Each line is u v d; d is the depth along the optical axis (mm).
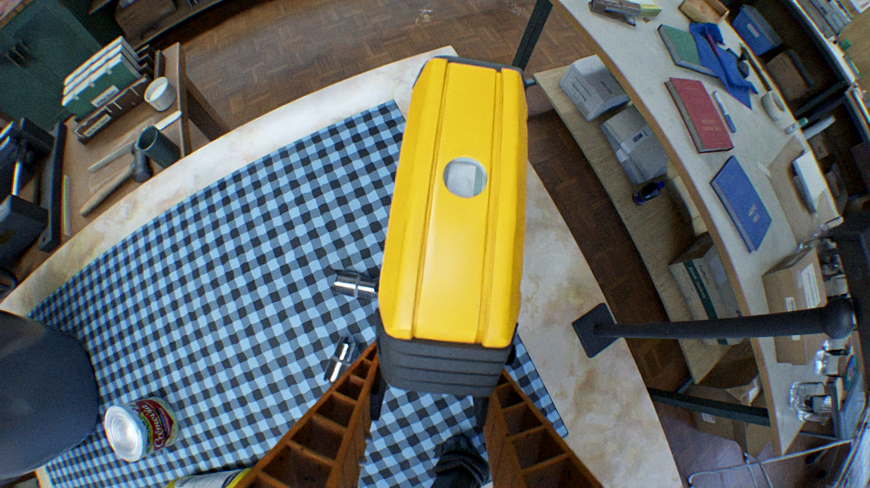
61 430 214
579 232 1386
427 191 59
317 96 499
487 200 59
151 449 276
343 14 1587
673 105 678
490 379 58
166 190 433
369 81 515
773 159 702
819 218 684
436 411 400
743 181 625
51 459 190
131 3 1099
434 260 56
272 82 1431
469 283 55
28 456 145
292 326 408
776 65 1636
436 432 392
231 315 401
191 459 334
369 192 466
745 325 189
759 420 606
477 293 55
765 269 596
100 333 355
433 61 66
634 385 432
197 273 408
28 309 327
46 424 188
